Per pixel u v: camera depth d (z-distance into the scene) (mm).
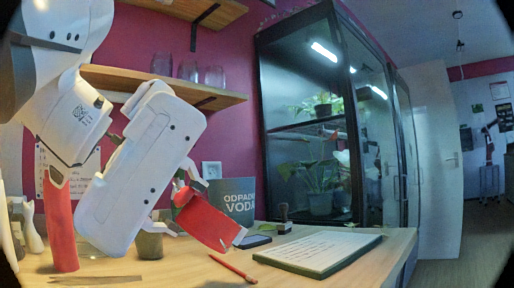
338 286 270
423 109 2029
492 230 1831
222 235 273
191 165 282
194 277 331
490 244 1527
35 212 426
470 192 3699
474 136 3629
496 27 2020
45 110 162
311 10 903
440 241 1777
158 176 252
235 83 1019
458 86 3980
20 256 235
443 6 2037
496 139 3296
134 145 238
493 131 3356
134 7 707
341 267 330
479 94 3598
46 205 270
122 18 674
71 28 122
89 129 189
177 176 644
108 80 522
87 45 159
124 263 361
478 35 2418
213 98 748
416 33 2819
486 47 2688
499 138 3237
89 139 199
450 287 1183
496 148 3290
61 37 114
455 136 1773
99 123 209
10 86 77
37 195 436
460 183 1705
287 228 598
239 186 685
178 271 353
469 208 3159
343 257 343
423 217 1959
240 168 979
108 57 639
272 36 1050
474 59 3257
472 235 1980
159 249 416
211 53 945
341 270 322
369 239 412
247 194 698
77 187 532
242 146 1002
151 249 403
